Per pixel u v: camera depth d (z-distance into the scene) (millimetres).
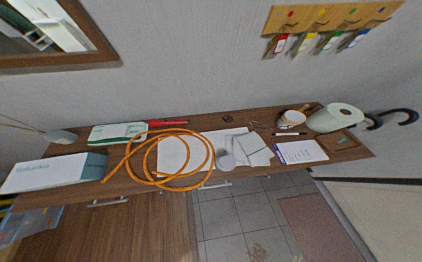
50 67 272
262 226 935
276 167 415
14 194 1059
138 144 465
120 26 221
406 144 581
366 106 689
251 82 414
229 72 359
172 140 474
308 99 587
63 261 830
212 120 532
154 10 207
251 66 349
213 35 257
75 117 462
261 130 502
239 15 230
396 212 693
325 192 1065
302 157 434
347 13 244
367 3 232
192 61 308
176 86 382
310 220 948
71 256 843
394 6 244
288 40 291
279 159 430
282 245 874
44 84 311
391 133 619
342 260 824
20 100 348
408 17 279
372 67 428
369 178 735
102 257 840
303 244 870
